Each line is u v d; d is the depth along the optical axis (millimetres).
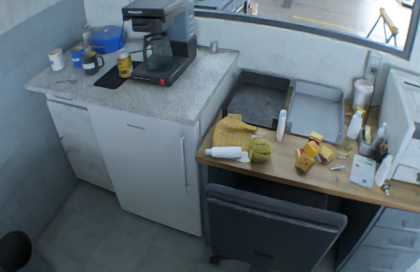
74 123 1573
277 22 1379
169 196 1497
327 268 1493
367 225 1105
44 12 1358
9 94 1278
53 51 1426
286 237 841
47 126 1621
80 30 1696
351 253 1243
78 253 1581
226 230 934
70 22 1586
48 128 1632
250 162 1126
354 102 1352
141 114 1155
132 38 1693
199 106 1143
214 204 842
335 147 1176
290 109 1352
